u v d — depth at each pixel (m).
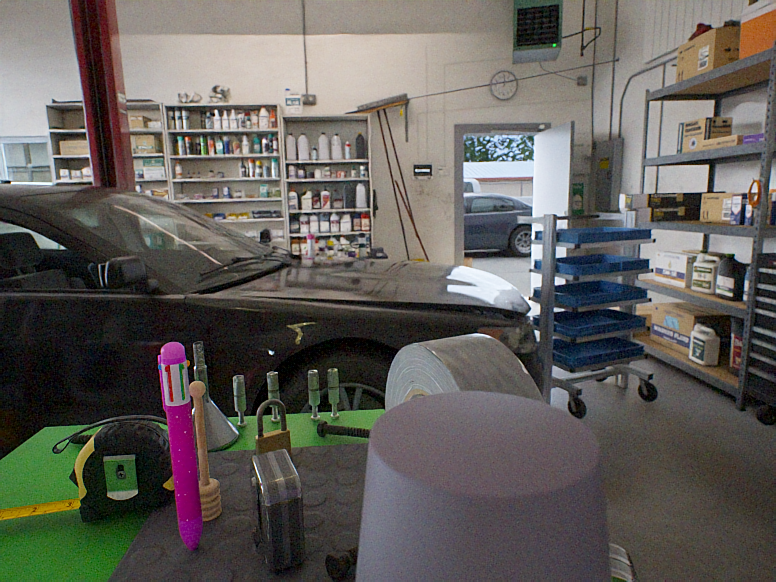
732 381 3.149
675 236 4.553
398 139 5.886
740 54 3.089
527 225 11.132
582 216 3.393
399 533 0.138
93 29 4.112
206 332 1.993
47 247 5.811
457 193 6.033
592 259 3.400
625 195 3.799
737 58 3.311
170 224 5.611
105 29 3.953
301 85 5.706
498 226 10.777
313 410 0.571
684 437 2.712
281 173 5.568
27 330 2.009
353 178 5.631
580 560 0.133
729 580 1.705
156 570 0.336
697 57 3.472
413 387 0.348
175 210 3.472
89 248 2.087
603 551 0.142
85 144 5.408
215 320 1.997
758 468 2.390
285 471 0.333
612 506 2.127
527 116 5.947
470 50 5.773
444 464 0.141
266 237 3.734
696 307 3.874
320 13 5.590
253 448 0.512
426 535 0.132
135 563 0.343
